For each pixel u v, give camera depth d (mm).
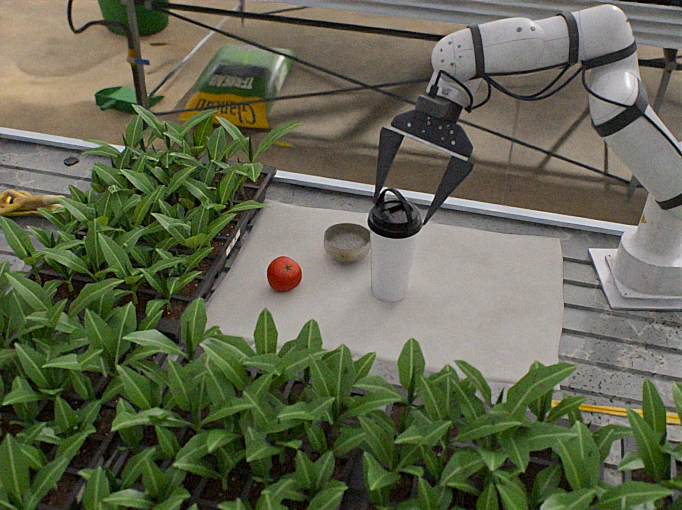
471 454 992
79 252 1348
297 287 1439
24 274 1284
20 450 956
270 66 3765
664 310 1409
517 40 1175
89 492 943
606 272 1480
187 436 1096
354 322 1369
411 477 1057
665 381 1285
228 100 3556
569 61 1200
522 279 1472
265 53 3873
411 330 1356
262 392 1028
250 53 3863
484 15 2687
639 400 1243
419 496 951
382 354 1309
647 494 921
